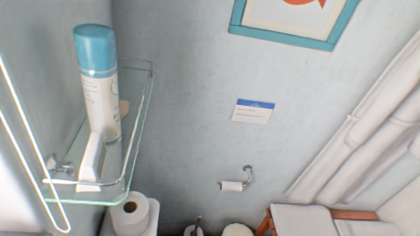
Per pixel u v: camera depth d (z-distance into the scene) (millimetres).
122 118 527
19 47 297
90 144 384
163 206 1368
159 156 1083
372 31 745
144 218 716
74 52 456
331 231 1275
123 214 704
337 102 927
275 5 675
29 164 347
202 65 796
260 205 1414
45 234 410
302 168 1196
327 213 1334
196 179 1212
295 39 729
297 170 1205
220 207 1406
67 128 463
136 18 687
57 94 408
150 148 1046
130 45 738
